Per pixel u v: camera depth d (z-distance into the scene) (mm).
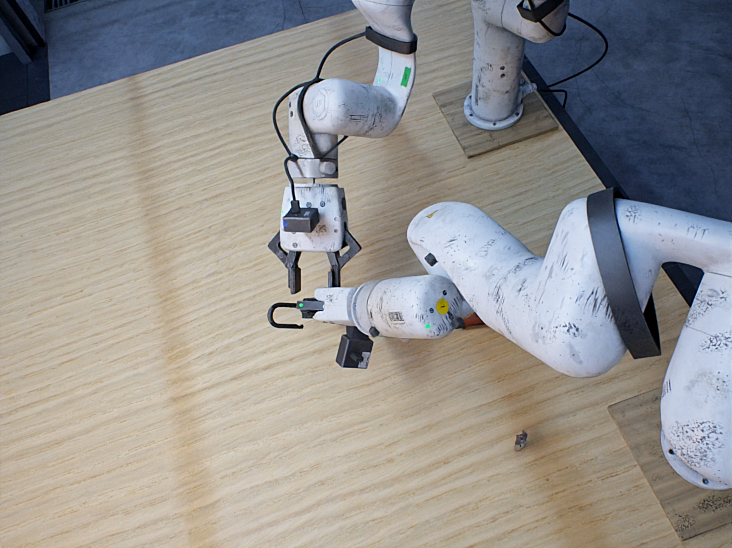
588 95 2199
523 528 829
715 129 2051
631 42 2322
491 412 919
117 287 1118
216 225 1171
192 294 1092
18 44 2585
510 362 958
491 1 982
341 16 1474
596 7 2452
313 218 824
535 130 1197
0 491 937
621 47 2313
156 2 2810
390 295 683
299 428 939
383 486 879
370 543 840
